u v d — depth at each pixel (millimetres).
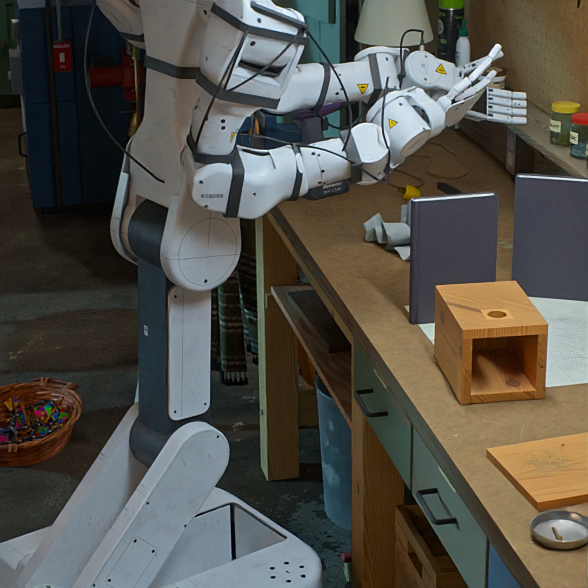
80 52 6124
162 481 2913
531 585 2036
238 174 2659
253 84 2584
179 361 2910
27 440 4325
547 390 2564
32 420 4493
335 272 3096
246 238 4557
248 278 4625
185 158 2718
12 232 6145
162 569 3238
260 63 2599
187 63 2727
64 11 6055
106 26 6111
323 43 5304
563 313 2876
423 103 2807
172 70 2738
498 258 3161
